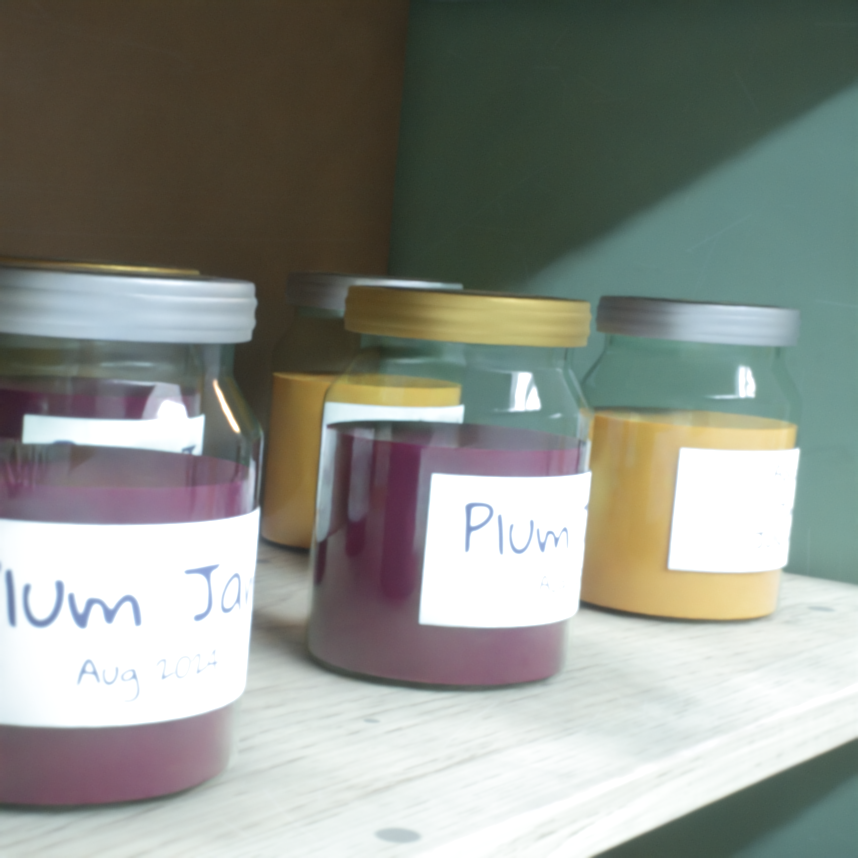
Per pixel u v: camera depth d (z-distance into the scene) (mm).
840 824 759
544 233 831
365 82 851
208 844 372
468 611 508
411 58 871
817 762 764
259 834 380
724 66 776
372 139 862
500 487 505
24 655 376
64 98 702
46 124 696
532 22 831
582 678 543
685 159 788
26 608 375
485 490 504
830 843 762
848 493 750
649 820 456
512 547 509
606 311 651
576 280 822
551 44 825
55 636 376
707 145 782
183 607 387
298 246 828
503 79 841
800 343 760
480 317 503
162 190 751
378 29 854
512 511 508
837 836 760
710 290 783
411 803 408
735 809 787
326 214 841
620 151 807
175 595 385
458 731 472
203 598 391
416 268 875
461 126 856
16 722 378
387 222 880
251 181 796
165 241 757
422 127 869
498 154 844
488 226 849
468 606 508
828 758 761
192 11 752
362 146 856
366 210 865
